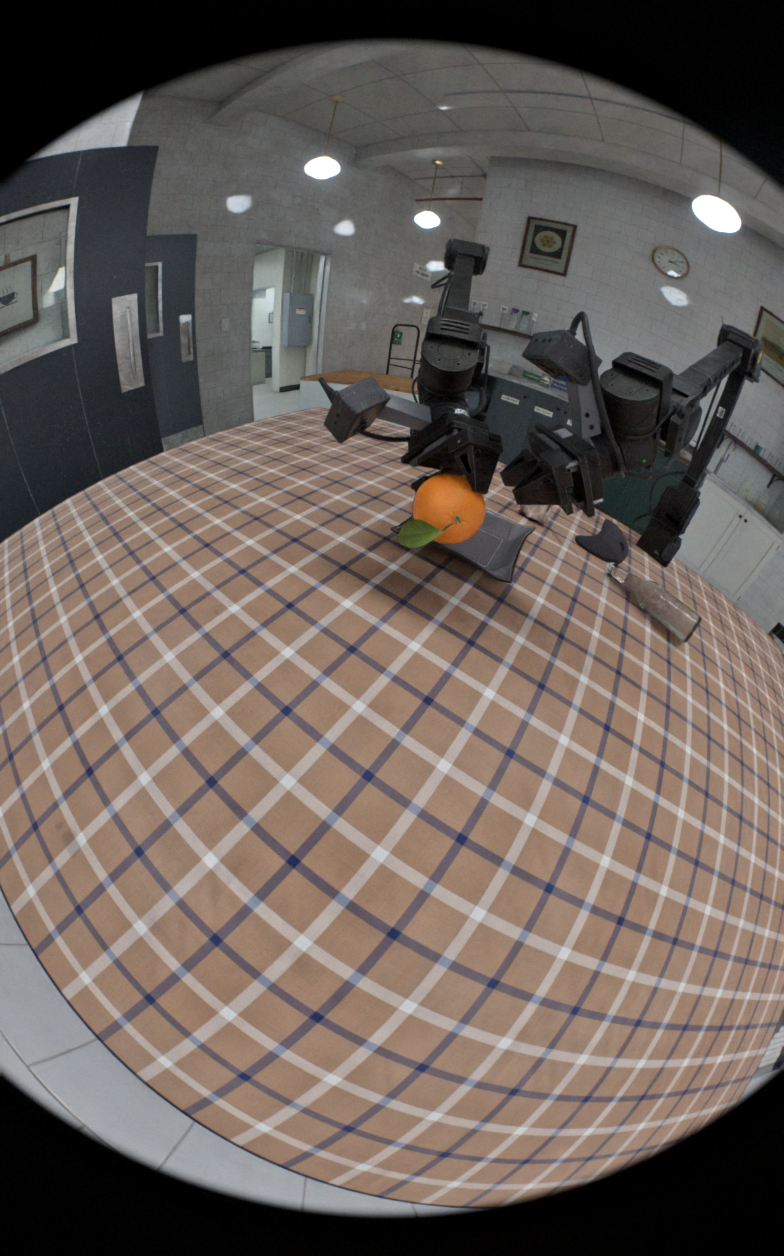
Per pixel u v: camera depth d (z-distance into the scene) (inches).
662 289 43.06
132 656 12.04
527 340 85.50
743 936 4.55
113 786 8.41
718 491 62.94
